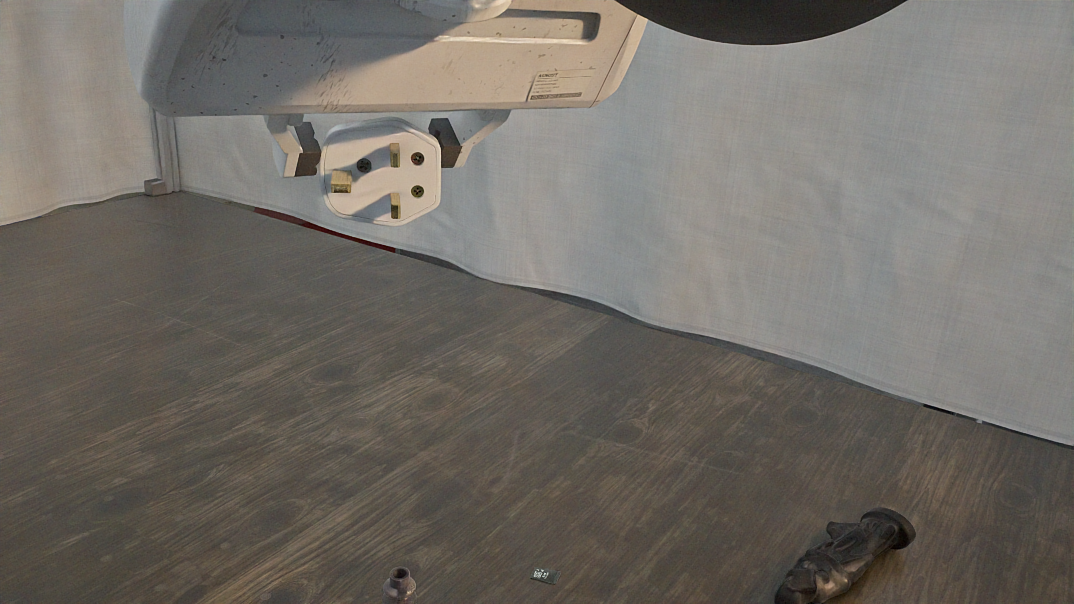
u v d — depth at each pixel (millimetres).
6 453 562
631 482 573
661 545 515
